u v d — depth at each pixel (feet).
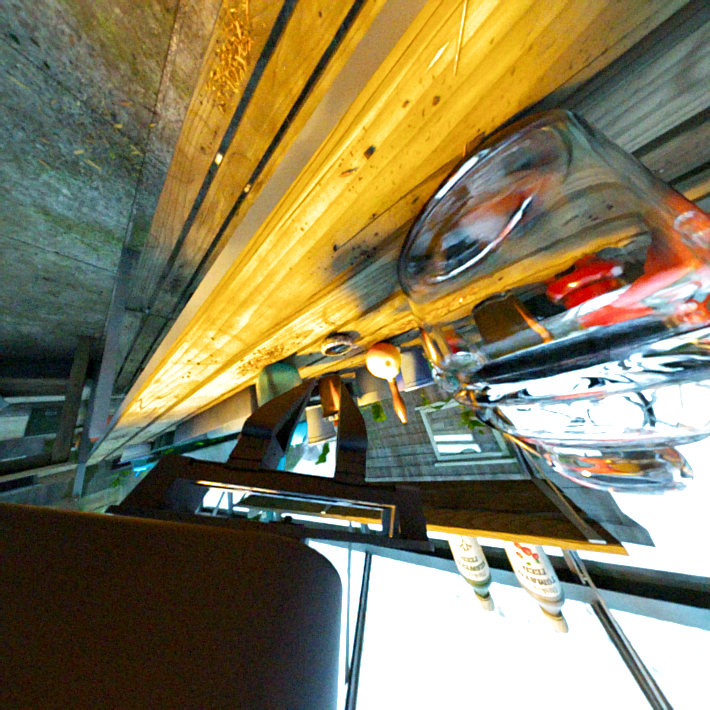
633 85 0.214
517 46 0.165
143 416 1.073
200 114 0.936
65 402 2.828
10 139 1.288
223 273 0.381
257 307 0.413
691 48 0.197
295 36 0.811
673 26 0.194
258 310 0.424
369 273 0.405
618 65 0.214
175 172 1.105
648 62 0.202
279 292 0.386
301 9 0.761
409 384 1.244
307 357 0.844
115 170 1.546
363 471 0.302
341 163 0.211
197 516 0.199
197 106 0.912
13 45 1.029
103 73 1.161
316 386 1.737
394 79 0.167
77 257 2.069
